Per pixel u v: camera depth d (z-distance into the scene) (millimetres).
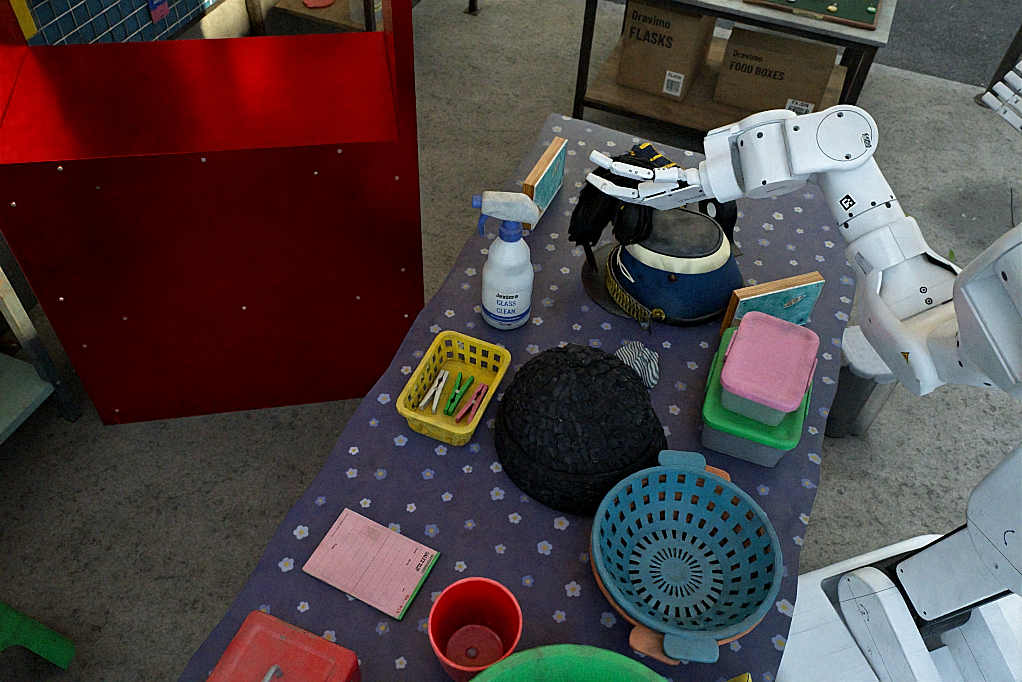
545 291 1457
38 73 1750
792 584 1127
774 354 1205
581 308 1435
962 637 1459
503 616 1027
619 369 1133
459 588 1010
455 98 3152
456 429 1197
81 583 1881
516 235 1272
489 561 1128
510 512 1177
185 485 2050
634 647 981
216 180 1661
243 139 1639
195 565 1918
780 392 1161
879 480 2142
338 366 2127
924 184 2931
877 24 2503
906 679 1372
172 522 1985
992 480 1086
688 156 1722
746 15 2532
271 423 2176
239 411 2196
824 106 2966
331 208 1757
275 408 2207
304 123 1681
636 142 1745
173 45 1841
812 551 2006
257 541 1962
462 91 3183
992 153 3063
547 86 3229
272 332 1998
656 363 1342
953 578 1275
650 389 1328
